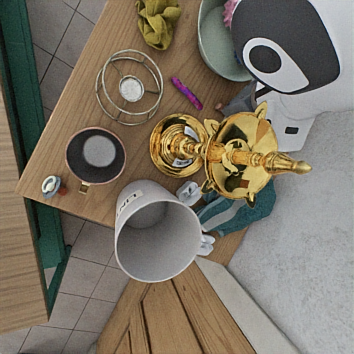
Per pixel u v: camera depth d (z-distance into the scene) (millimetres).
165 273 305
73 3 791
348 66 165
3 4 619
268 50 172
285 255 439
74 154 345
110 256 1064
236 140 235
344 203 386
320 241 393
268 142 239
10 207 508
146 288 912
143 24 348
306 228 426
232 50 421
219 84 432
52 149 355
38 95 709
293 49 159
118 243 300
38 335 1026
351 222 363
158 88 389
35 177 356
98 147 378
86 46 340
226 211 447
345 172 408
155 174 428
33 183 357
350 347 299
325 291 353
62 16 788
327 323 332
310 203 441
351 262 340
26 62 666
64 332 1069
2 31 628
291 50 159
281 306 402
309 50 158
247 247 533
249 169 248
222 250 533
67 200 381
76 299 1052
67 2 784
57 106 344
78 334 1098
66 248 944
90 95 357
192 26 389
